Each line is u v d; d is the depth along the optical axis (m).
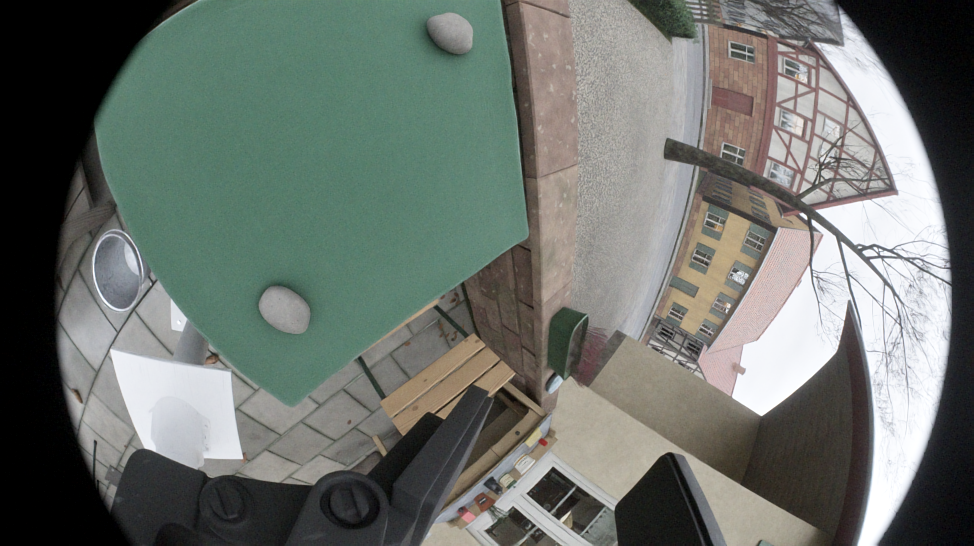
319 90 0.231
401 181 0.423
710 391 4.916
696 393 4.996
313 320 0.409
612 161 2.456
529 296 1.214
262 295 0.297
